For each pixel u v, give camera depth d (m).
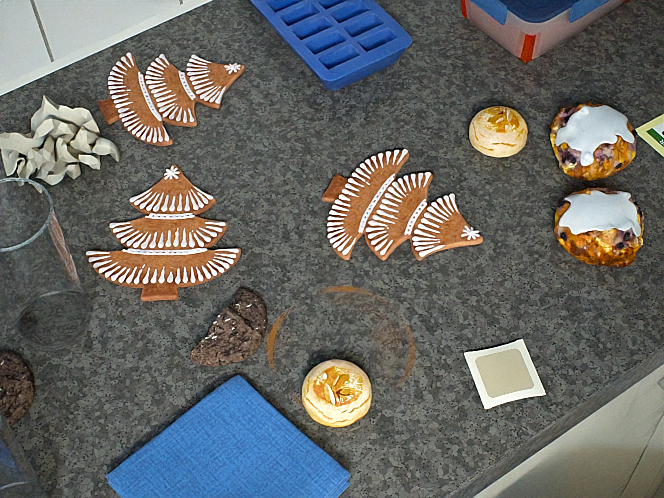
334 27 0.998
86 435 0.774
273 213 0.900
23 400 0.783
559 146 0.920
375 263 0.864
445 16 1.051
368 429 0.770
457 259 0.864
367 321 0.829
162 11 1.056
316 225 0.890
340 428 0.772
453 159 0.932
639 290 0.839
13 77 1.002
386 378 0.796
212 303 0.844
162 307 0.843
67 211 0.908
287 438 0.755
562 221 0.854
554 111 0.965
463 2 1.031
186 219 0.892
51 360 0.815
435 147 0.942
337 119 0.967
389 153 0.929
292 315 0.835
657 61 1.002
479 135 0.926
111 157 0.946
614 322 0.821
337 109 0.975
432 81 0.994
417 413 0.777
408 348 0.812
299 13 1.024
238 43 1.036
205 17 1.061
